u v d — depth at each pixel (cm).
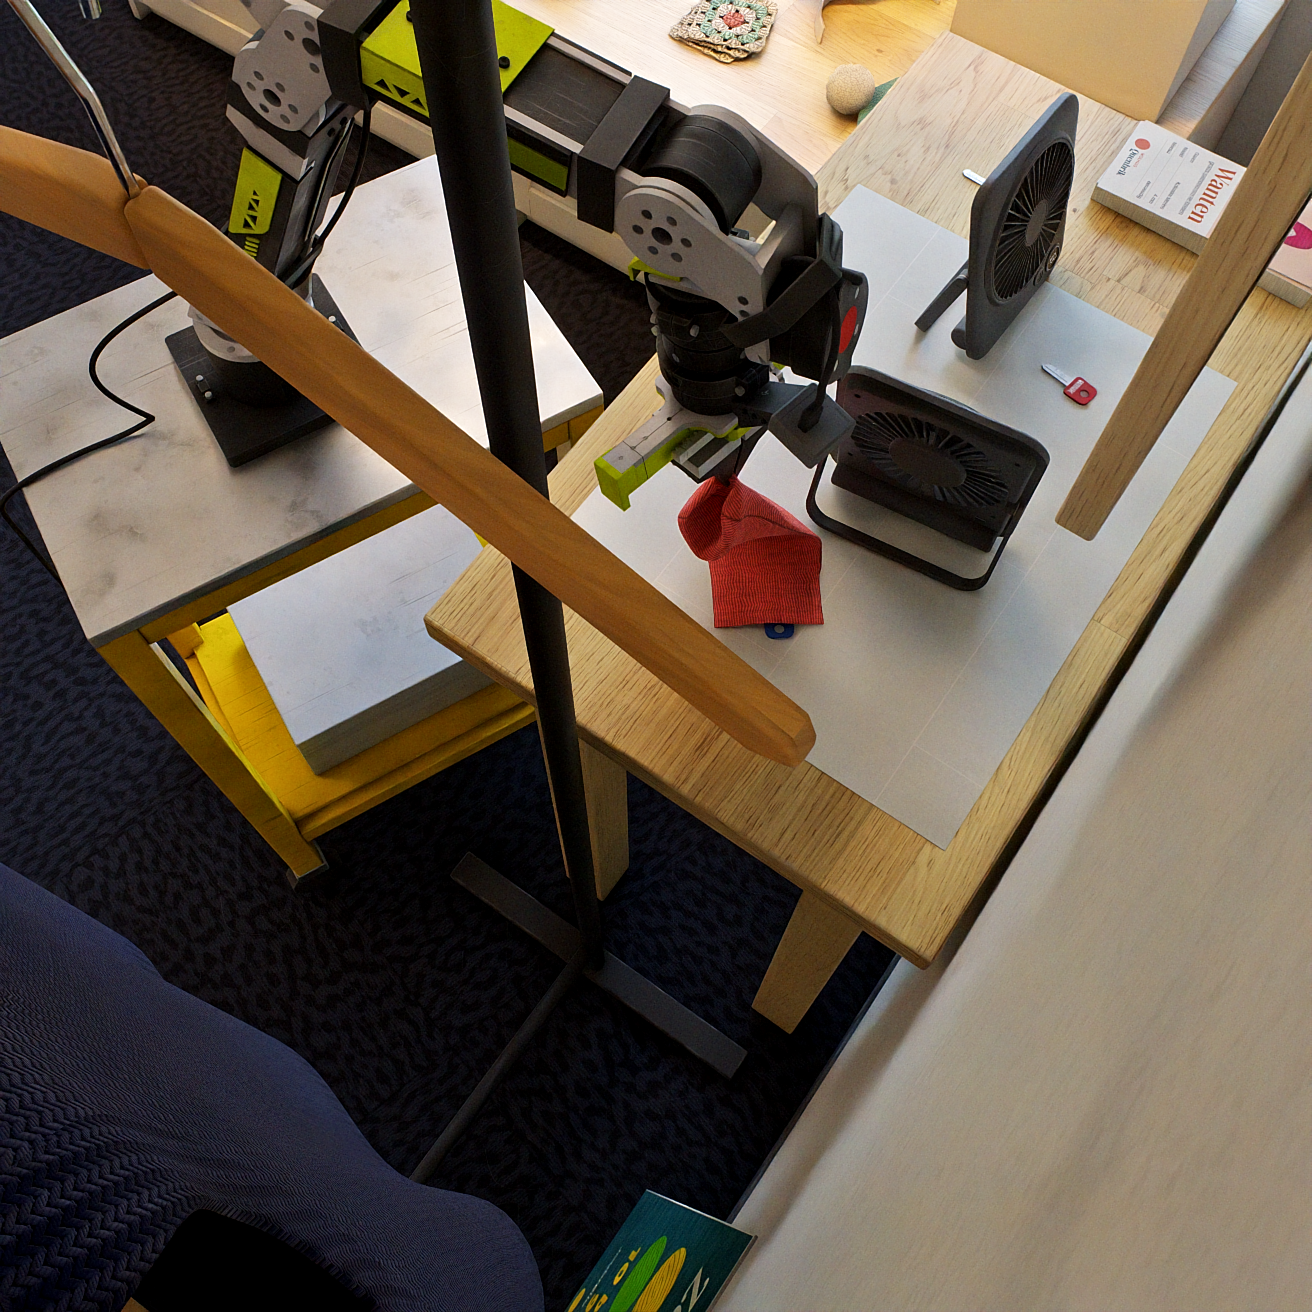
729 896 168.9
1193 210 113.7
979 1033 54.6
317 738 144.4
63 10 238.7
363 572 152.3
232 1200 34.2
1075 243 114.7
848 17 174.0
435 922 167.2
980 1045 52.3
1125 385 108.1
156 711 112.0
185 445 106.2
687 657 32.3
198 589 100.9
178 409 107.7
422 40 38.4
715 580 99.7
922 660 97.3
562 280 211.6
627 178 64.4
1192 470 104.7
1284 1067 20.2
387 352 110.3
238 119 76.1
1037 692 96.3
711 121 65.5
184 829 172.2
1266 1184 18.1
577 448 105.1
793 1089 158.8
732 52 169.4
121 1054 39.2
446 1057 160.1
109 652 101.4
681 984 164.1
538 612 72.1
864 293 71.0
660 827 172.8
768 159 67.1
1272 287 112.0
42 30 28.0
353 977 164.2
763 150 66.8
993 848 91.3
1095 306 111.7
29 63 232.7
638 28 172.8
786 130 165.0
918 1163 48.5
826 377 69.0
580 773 98.6
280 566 104.6
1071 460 104.9
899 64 170.3
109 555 101.9
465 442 32.2
